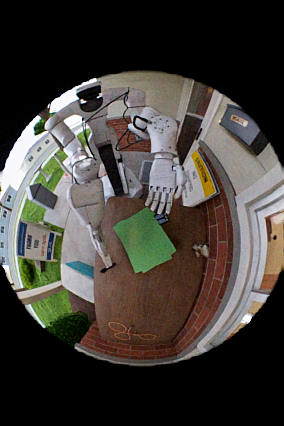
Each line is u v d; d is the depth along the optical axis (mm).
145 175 1405
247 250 121
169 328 197
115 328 192
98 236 201
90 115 137
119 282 316
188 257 357
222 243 279
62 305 530
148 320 236
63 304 563
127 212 416
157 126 112
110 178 662
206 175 363
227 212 272
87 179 176
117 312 251
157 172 202
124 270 336
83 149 205
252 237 124
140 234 323
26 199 1314
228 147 176
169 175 193
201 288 305
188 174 553
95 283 303
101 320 210
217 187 314
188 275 328
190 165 522
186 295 290
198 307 232
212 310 136
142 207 425
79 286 557
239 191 192
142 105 154
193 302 268
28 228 401
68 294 710
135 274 332
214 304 153
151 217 339
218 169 291
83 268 785
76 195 149
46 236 733
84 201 165
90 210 179
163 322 226
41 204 839
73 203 152
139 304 279
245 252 128
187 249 369
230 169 220
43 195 832
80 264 861
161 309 266
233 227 216
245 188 154
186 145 673
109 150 438
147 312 260
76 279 581
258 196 89
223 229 290
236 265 150
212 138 265
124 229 324
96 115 154
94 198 173
